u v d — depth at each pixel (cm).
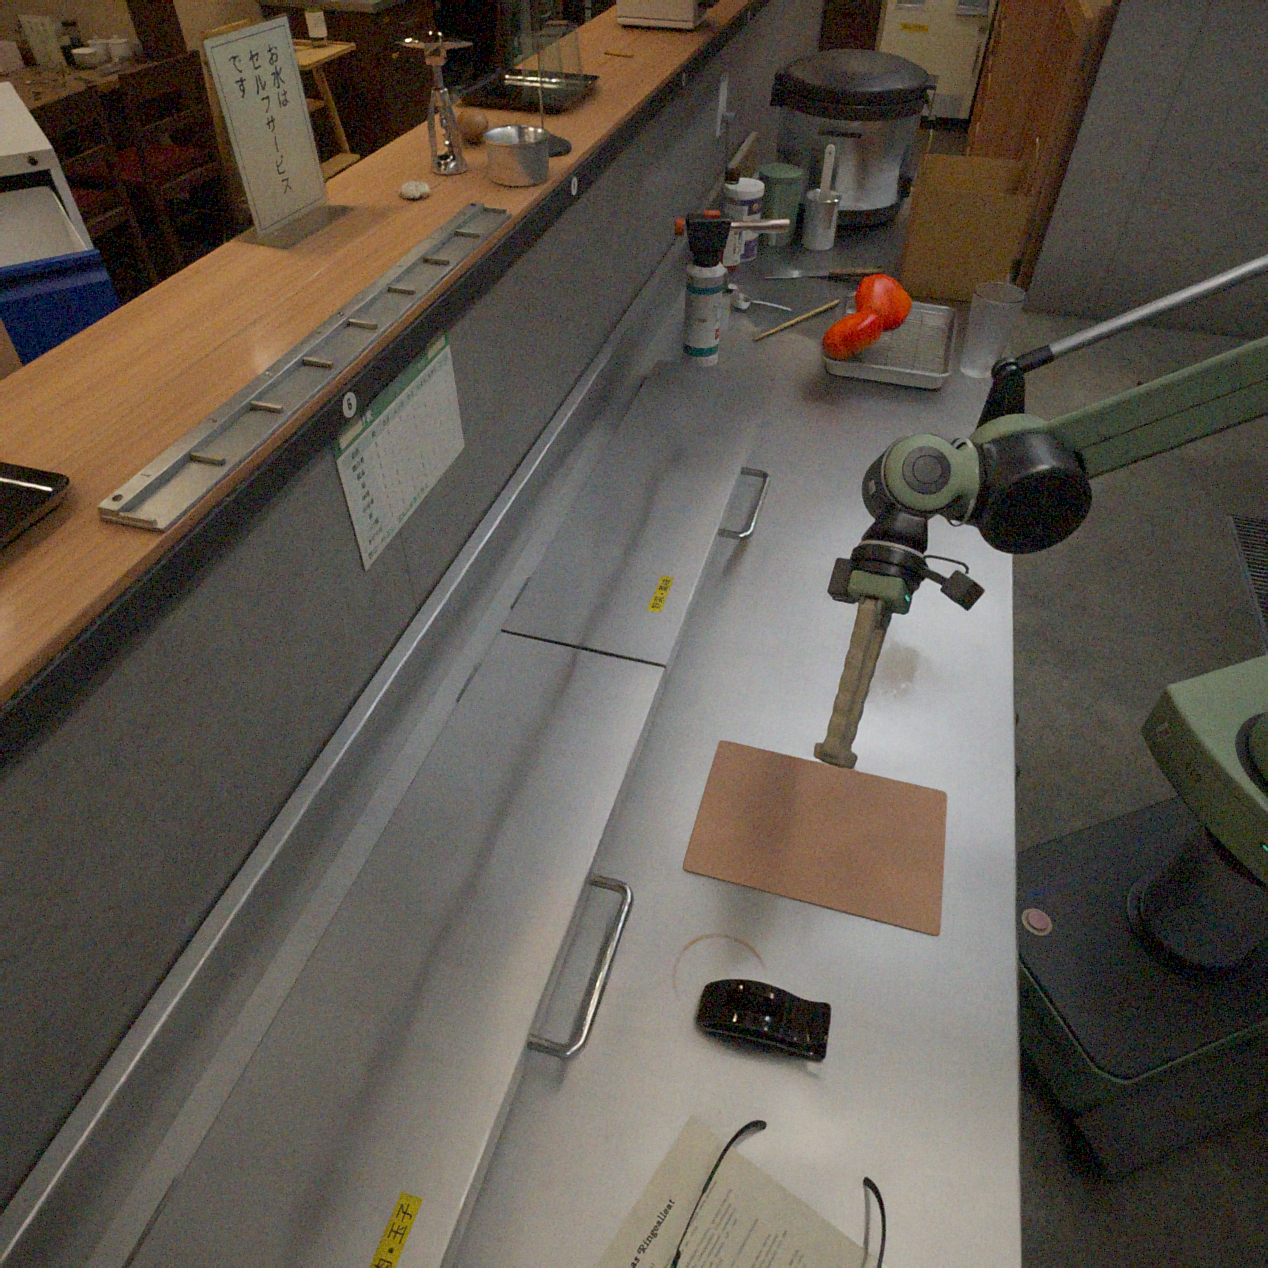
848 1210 69.3
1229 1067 139.4
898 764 100.3
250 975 80.1
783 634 115.2
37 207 188.9
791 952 84.3
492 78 145.8
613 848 92.2
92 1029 65.3
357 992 76.3
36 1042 60.3
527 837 87.5
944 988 81.9
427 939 79.8
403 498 94.1
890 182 209.8
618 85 146.5
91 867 61.8
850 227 217.2
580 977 82.4
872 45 558.8
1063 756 202.3
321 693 86.5
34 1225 60.3
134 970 68.4
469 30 514.4
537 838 87.4
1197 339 351.4
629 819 94.8
